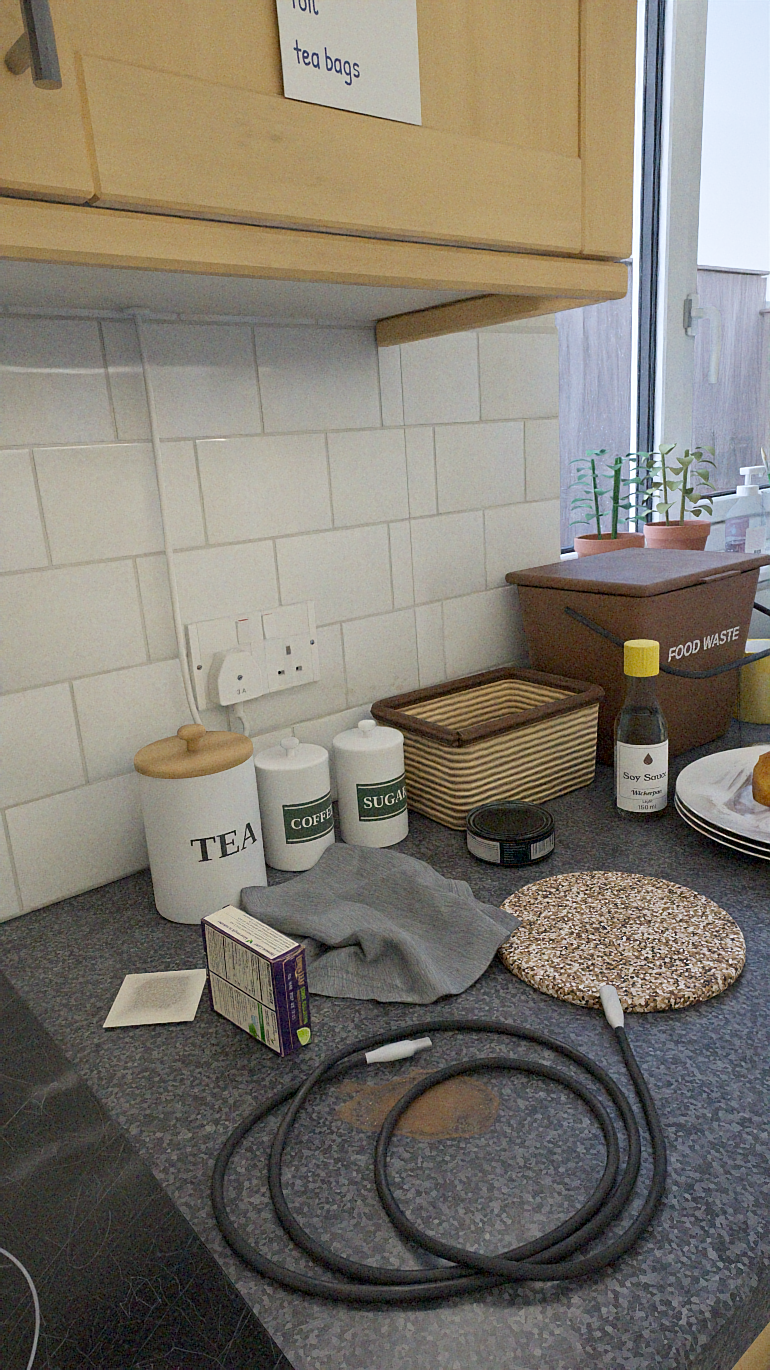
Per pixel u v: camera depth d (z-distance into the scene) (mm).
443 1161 499
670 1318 407
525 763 929
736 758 964
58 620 779
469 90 582
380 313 885
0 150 416
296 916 721
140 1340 407
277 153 501
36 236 434
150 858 773
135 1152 513
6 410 726
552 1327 406
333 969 662
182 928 761
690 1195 468
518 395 1084
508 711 1098
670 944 671
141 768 740
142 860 869
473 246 616
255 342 854
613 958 658
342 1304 422
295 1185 490
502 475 1090
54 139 429
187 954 721
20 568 753
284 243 516
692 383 1589
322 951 707
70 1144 523
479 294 812
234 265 500
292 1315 419
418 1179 488
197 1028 628
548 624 1060
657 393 1533
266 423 875
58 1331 414
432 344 988
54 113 427
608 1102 534
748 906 735
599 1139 507
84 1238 460
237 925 617
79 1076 579
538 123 624
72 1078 578
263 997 588
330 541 946
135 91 448
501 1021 612
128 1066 594
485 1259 425
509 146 605
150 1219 468
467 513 1064
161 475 796
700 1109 524
